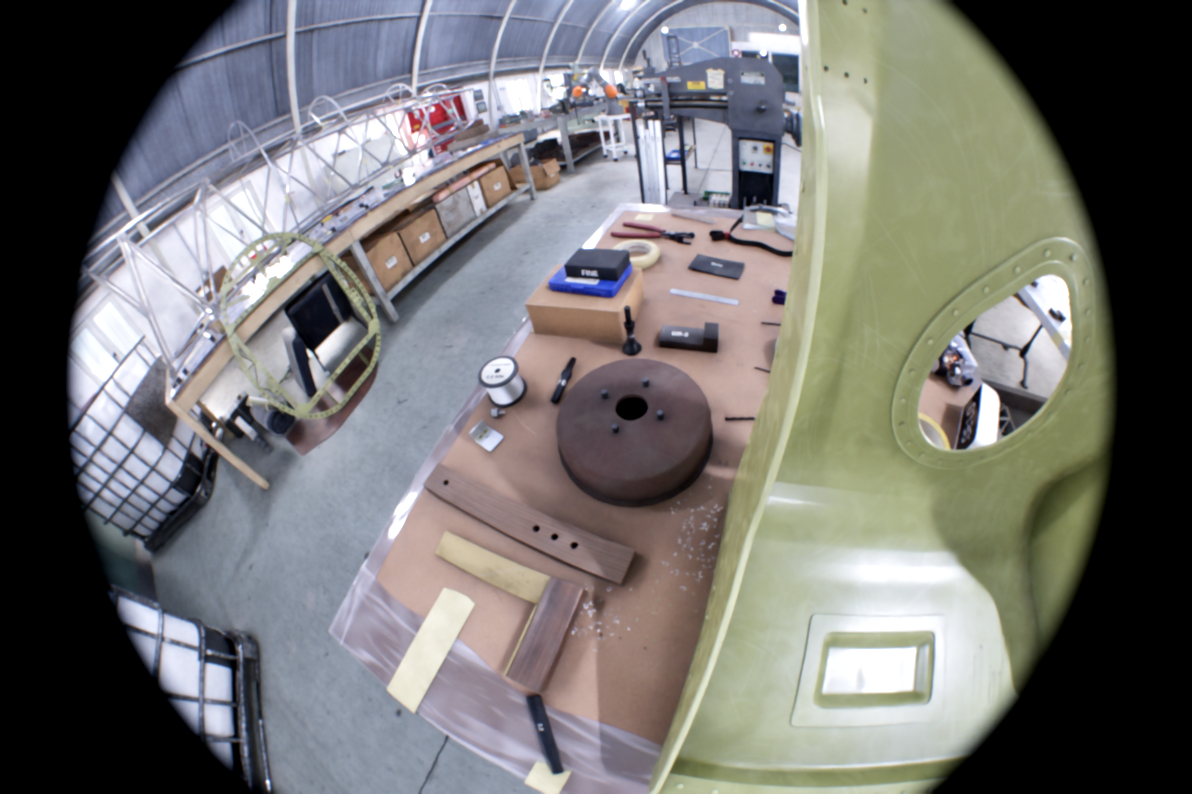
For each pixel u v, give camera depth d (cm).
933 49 6.6
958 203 11.3
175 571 109.1
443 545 39.4
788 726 18.1
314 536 127.4
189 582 104.8
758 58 132.4
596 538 36.7
